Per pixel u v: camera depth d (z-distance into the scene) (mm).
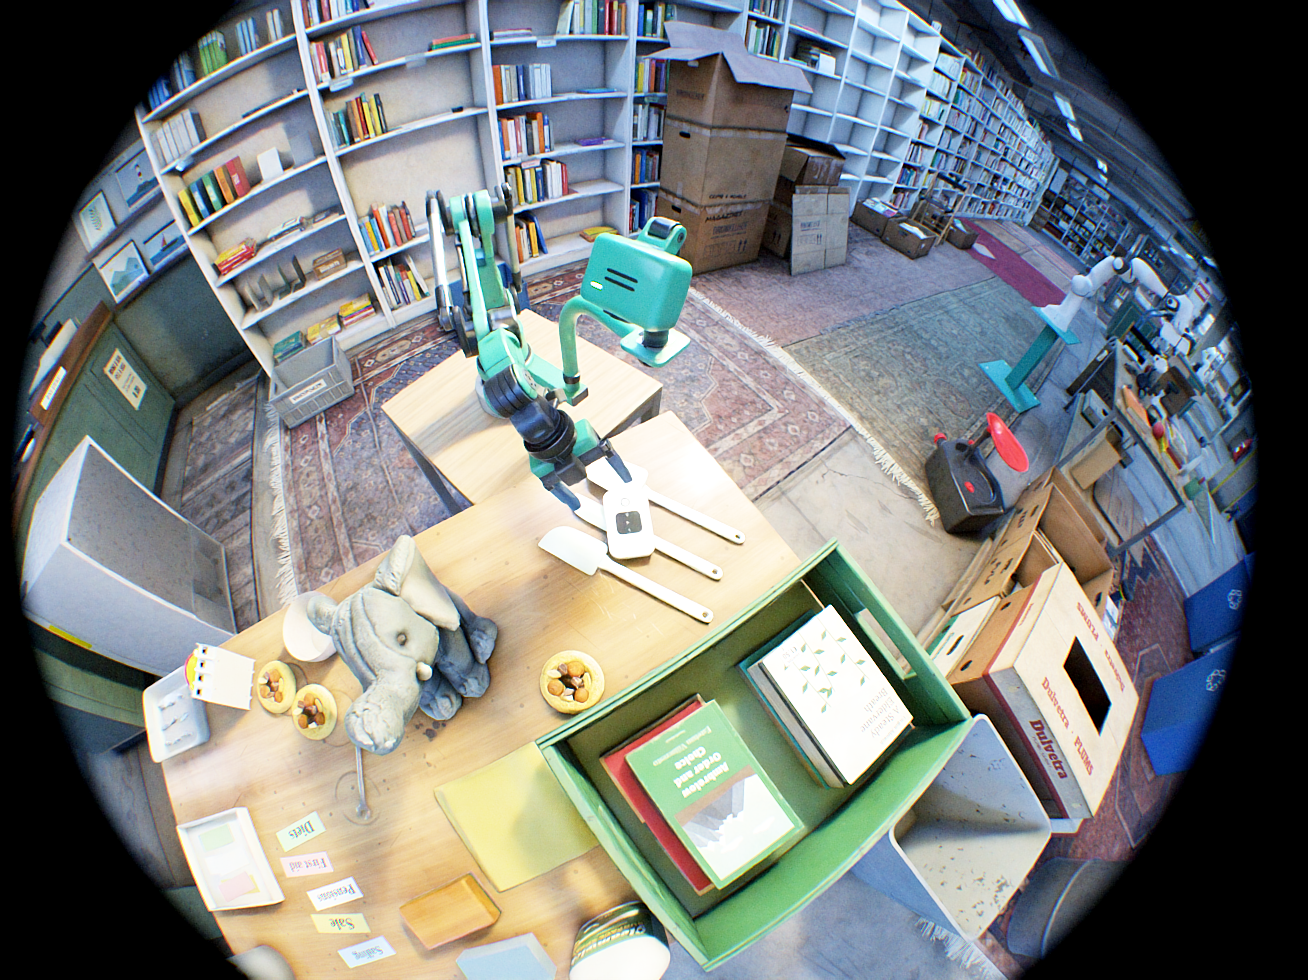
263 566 1238
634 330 449
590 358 865
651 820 337
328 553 1296
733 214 2091
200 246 1008
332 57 786
